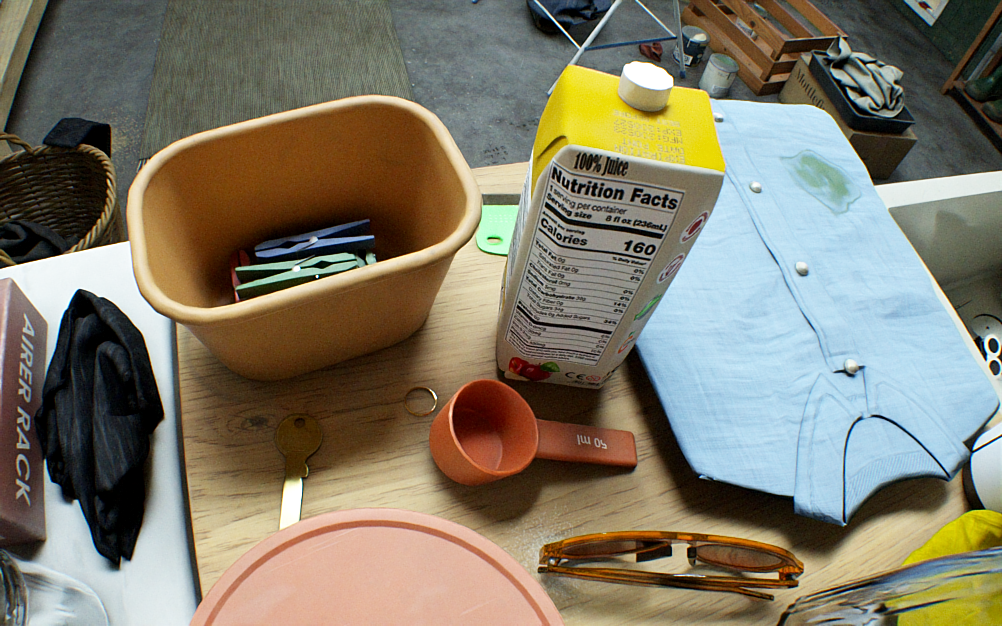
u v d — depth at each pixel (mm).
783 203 466
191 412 350
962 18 2450
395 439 358
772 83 2077
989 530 339
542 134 259
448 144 338
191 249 354
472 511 341
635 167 232
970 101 2262
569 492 353
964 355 410
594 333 321
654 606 321
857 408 368
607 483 358
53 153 1173
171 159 317
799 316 403
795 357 383
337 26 2024
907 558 339
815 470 342
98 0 2048
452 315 407
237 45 1928
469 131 1807
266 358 328
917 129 2189
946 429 366
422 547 210
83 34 1924
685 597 325
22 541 324
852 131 1756
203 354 371
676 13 1816
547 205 256
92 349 390
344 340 347
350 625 192
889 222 480
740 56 2224
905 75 2422
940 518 363
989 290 825
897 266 448
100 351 373
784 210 462
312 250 382
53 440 347
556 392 386
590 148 228
